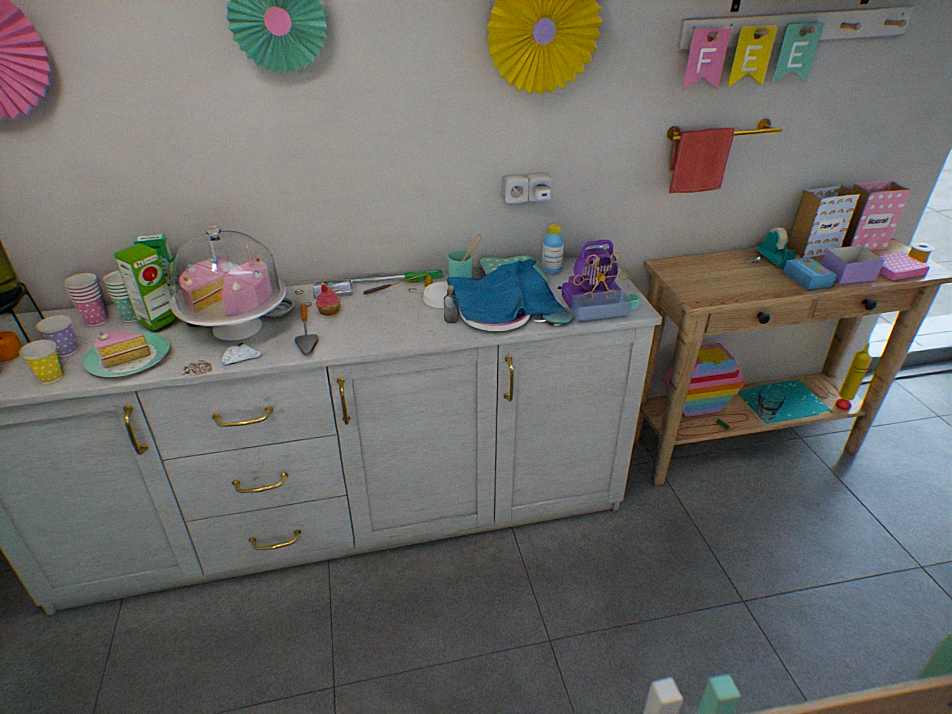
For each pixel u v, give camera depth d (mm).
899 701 1000
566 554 2138
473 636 1907
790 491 2361
